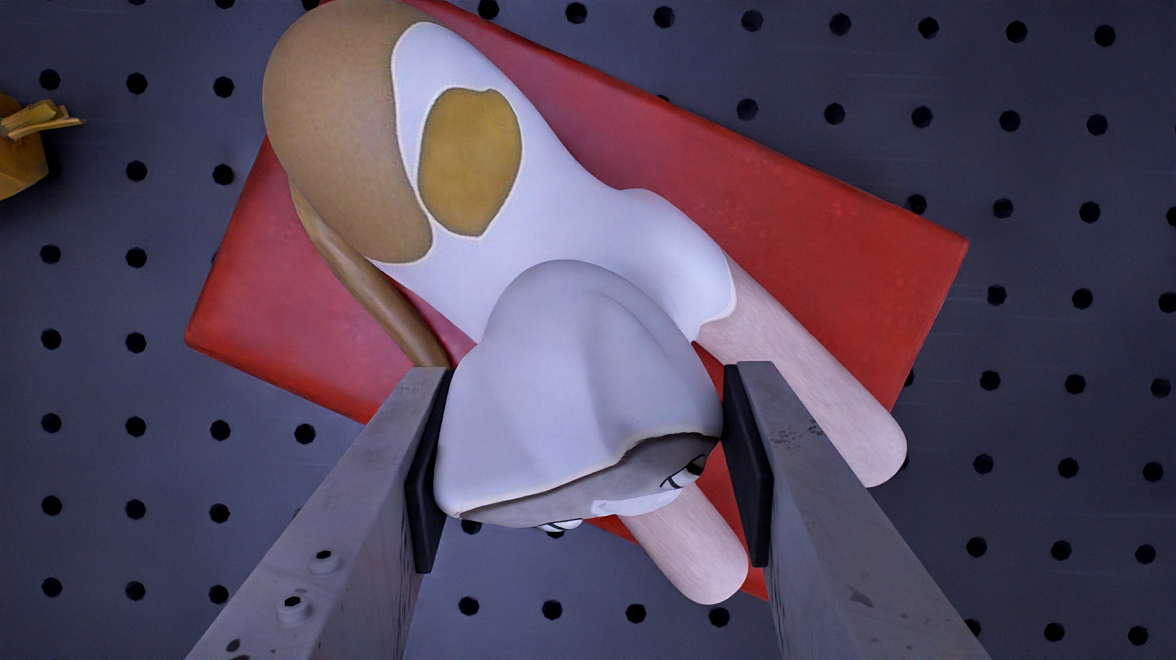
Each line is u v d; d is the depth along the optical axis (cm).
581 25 24.4
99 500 25.5
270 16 24.5
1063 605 25.6
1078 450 25.2
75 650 25.9
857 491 9.5
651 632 25.7
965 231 24.8
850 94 24.5
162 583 25.7
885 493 25.4
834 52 24.4
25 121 22.9
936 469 25.3
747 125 24.6
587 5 24.4
